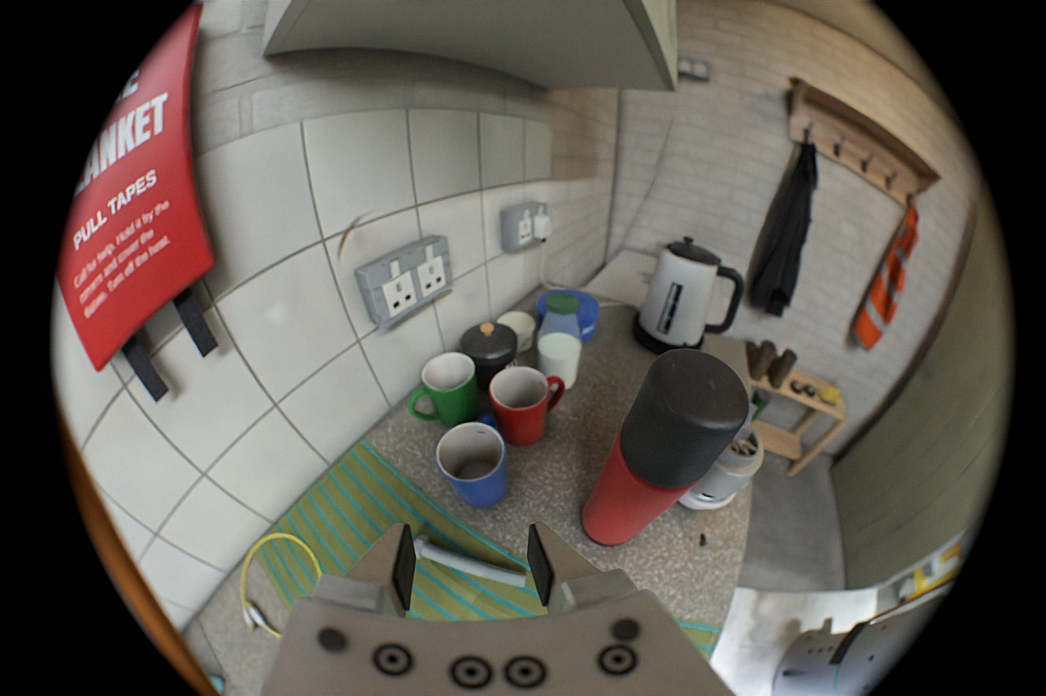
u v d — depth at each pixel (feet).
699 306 1.593
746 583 2.250
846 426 3.100
